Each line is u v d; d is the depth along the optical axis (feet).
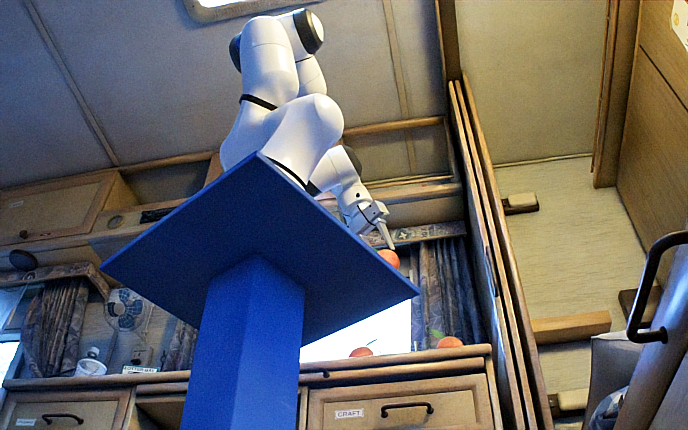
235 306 2.438
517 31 6.304
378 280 2.720
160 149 7.592
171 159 7.625
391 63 6.648
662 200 5.402
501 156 7.610
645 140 5.640
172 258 2.629
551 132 7.304
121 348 6.770
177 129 7.355
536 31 6.293
